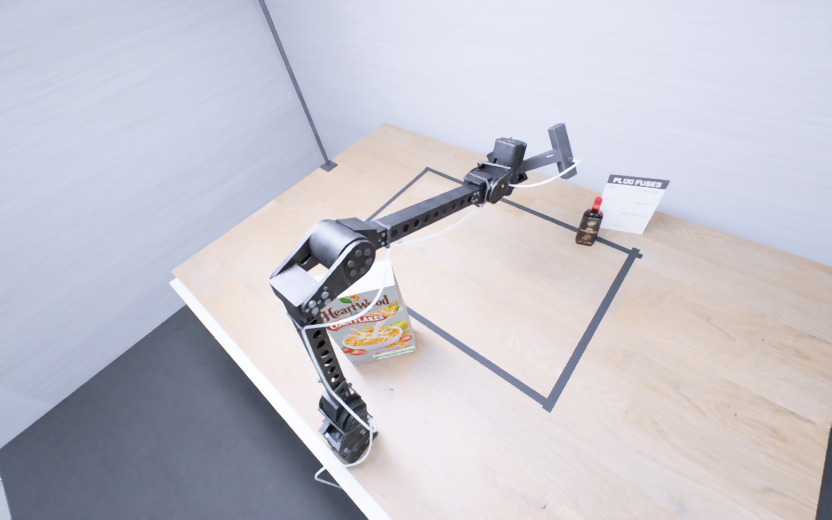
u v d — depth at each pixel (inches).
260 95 81.94
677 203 45.22
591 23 37.91
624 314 35.72
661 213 43.63
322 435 29.87
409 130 68.96
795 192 36.61
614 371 32.26
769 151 35.68
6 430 70.87
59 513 61.84
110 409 73.52
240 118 80.62
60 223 63.81
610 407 30.38
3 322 63.47
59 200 62.37
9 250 60.10
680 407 29.59
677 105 38.01
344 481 29.79
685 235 40.95
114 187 67.76
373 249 18.70
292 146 94.22
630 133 43.05
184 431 68.13
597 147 46.93
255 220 54.74
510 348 35.15
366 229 18.93
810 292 34.37
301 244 18.47
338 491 57.76
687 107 37.56
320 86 78.02
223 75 74.19
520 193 49.82
